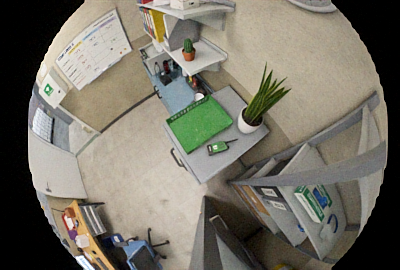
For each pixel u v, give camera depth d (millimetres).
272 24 367
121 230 1366
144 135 1919
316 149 520
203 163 763
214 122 850
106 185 1606
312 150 518
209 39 797
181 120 851
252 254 977
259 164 1193
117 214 1459
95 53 871
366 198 76
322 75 326
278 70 518
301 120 557
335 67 251
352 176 132
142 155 1810
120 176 1679
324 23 170
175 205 1585
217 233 631
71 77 800
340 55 200
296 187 460
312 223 388
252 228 1472
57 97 681
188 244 1383
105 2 418
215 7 421
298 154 512
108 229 1331
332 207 402
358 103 216
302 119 547
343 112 306
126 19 814
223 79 1002
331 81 301
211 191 1667
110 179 1648
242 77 791
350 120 259
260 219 1319
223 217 1541
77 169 1582
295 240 657
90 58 864
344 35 123
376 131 126
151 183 1676
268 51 493
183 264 1242
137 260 620
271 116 765
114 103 1687
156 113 2054
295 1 177
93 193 1526
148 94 2076
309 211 393
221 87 1109
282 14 291
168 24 615
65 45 420
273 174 745
